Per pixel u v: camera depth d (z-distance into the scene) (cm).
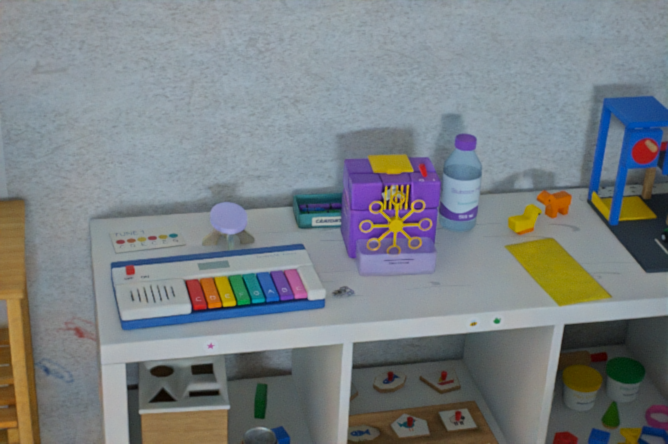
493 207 225.6
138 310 184.2
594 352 252.0
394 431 224.5
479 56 217.6
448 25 213.4
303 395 229.1
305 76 212.2
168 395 226.2
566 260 209.3
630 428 223.1
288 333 187.9
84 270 221.4
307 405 225.6
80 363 230.8
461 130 224.1
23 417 197.7
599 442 219.4
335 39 210.1
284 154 218.7
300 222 214.5
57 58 201.2
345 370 194.0
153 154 213.2
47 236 216.5
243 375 240.3
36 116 205.3
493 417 231.6
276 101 213.3
